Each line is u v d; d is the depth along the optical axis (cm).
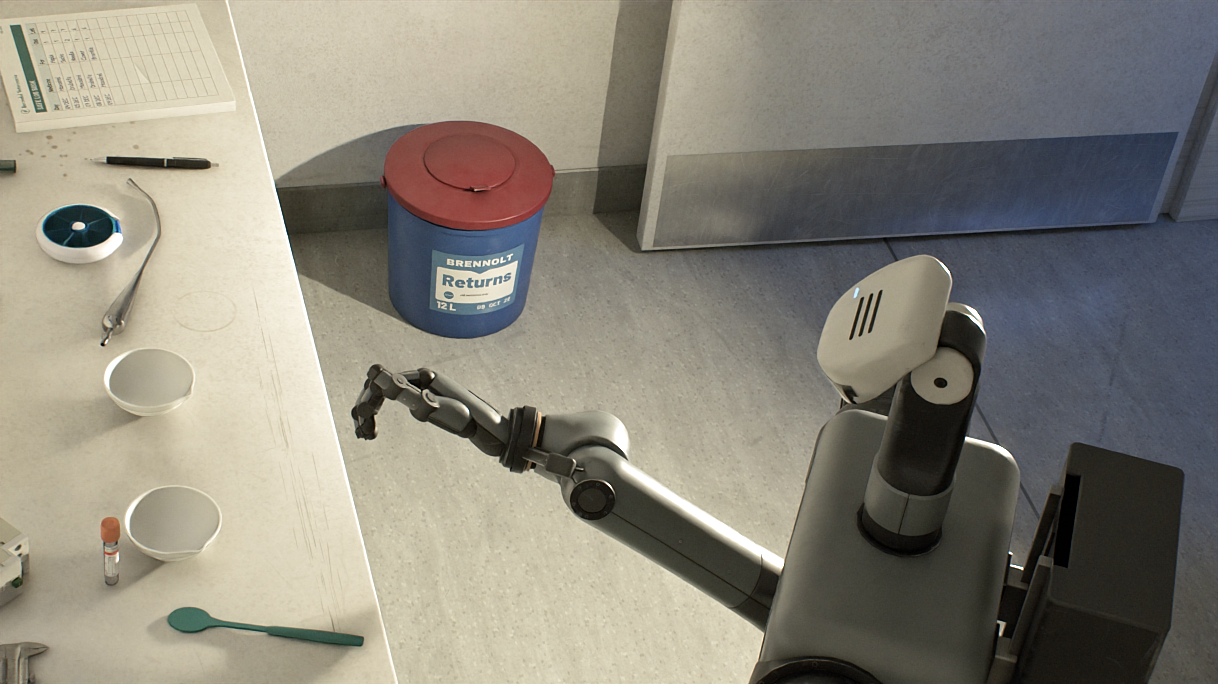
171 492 219.9
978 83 397.7
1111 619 171.2
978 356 169.2
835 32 383.7
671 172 395.8
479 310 382.4
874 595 177.3
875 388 167.4
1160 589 173.5
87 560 216.4
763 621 219.8
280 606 214.5
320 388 237.6
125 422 230.8
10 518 219.4
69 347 238.2
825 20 381.6
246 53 376.4
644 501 215.5
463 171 374.2
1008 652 182.5
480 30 384.8
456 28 383.4
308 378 238.6
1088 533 177.2
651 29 393.6
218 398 234.8
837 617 175.1
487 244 372.4
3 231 251.0
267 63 378.6
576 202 414.0
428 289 380.0
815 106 393.2
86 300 244.0
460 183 371.8
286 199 397.2
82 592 213.3
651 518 215.6
